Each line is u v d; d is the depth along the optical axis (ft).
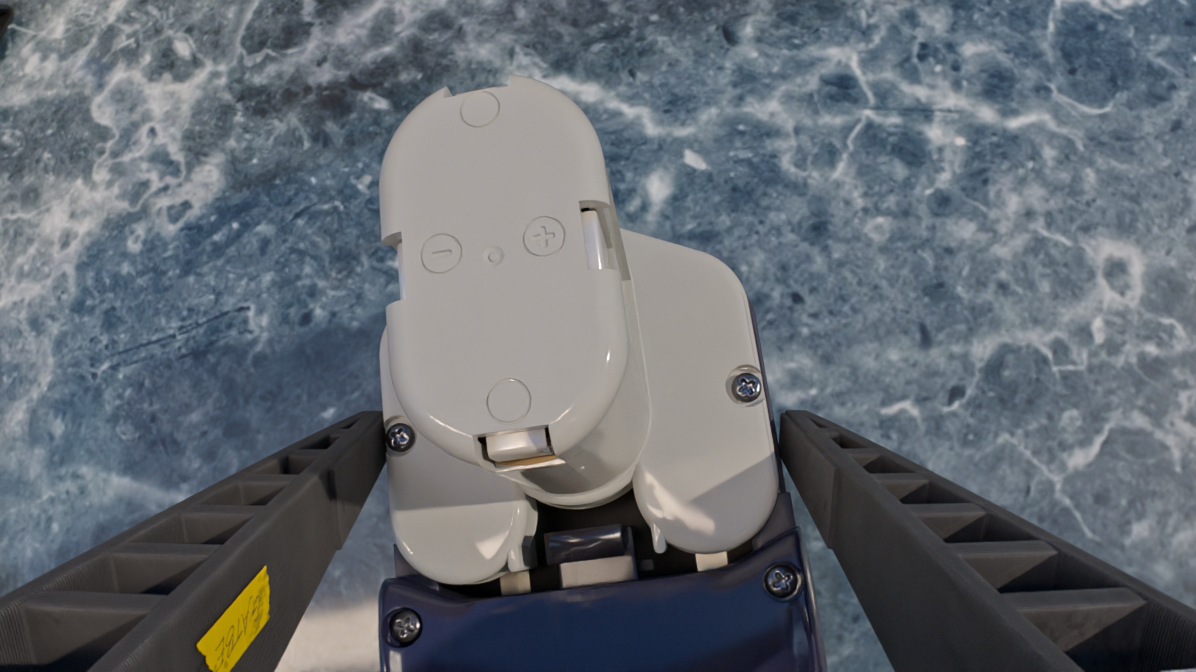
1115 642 0.265
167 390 0.724
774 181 0.699
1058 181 0.668
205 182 0.771
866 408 0.645
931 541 0.318
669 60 0.739
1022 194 0.669
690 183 0.708
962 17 0.714
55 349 0.750
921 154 0.688
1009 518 0.340
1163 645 0.254
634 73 0.740
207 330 0.733
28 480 0.721
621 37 0.751
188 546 0.313
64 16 0.848
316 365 0.711
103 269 0.763
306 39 0.795
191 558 0.305
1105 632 0.264
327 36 0.793
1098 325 0.636
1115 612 0.262
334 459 0.435
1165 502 0.598
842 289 0.670
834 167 0.695
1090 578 0.289
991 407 0.632
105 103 0.810
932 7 0.720
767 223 0.691
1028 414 0.627
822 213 0.687
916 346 0.651
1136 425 0.614
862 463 0.441
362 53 0.782
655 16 0.752
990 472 0.621
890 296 0.663
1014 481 0.617
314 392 0.706
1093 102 0.680
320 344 0.715
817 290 0.672
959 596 0.282
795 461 0.502
